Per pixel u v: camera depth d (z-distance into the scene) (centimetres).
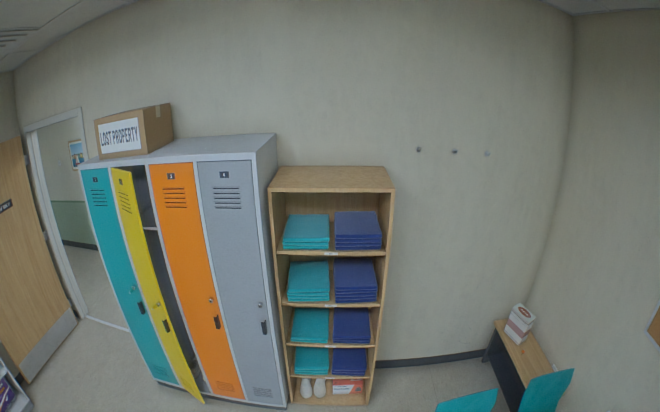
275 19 140.4
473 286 191.5
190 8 138.3
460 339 211.0
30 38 108.8
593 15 97.2
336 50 145.0
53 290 205.4
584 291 125.6
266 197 142.3
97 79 153.5
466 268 186.3
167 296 186.0
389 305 200.0
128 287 156.0
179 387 194.1
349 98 153.7
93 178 130.6
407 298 197.2
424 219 175.4
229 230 134.9
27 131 167.5
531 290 189.9
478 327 205.9
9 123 154.3
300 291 158.6
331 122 158.9
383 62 145.4
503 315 201.1
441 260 184.9
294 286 161.0
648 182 75.2
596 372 98.1
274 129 162.1
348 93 152.8
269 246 148.8
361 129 159.2
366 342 170.3
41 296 186.8
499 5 125.3
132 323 168.5
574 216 142.4
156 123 139.2
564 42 125.1
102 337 230.1
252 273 142.6
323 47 144.8
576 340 124.9
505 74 139.7
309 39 143.6
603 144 111.1
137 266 145.4
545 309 167.0
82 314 246.5
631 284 84.2
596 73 108.1
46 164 336.2
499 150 156.2
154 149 138.7
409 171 165.5
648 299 69.2
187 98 157.7
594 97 114.1
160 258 180.1
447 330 207.4
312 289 158.7
